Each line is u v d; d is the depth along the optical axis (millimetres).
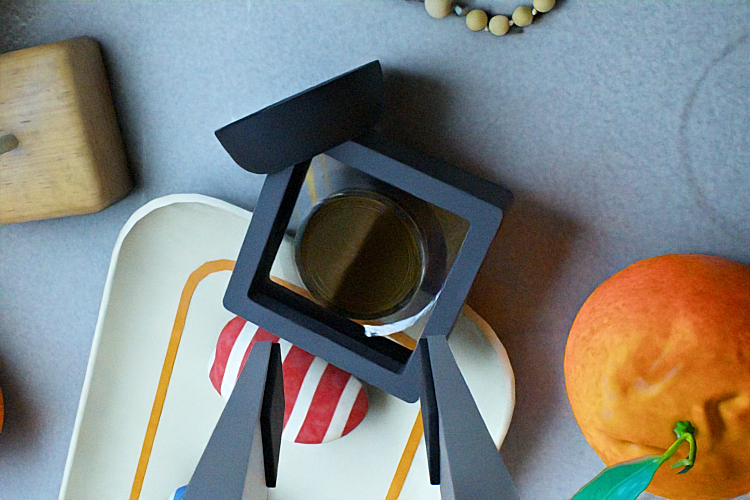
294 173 307
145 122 362
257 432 193
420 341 222
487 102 313
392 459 358
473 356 330
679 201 300
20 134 350
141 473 404
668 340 259
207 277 366
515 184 317
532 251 321
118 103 364
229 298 324
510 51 306
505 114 312
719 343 252
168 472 399
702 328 255
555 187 313
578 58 299
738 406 251
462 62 313
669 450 251
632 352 262
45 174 351
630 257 310
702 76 288
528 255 322
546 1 292
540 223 318
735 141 289
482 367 329
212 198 341
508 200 293
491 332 316
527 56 305
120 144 361
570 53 300
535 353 331
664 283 269
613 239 311
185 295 372
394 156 293
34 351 413
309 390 339
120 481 409
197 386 382
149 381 390
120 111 365
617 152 303
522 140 313
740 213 295
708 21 283
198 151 357
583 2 294
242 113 346
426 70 318
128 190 365
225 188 357
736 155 290
